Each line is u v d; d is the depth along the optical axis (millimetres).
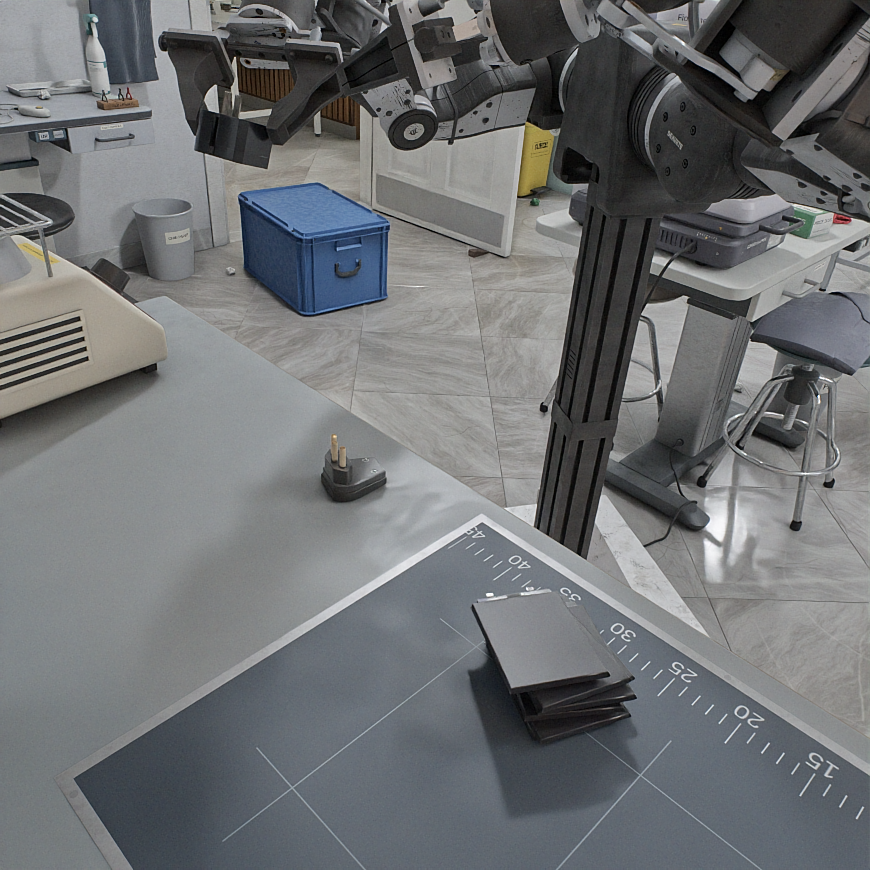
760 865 442
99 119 2494
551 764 488
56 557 617
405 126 842
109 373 816
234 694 519
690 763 495
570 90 819
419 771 479
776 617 1836
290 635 563
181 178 3376
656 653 569
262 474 722
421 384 2662
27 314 725
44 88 2756
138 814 447
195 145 609
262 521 667
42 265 758
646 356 2935
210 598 590
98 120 2493
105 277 803
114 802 452
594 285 875
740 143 611
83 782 461
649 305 3341
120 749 480
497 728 508
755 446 2454
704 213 1565
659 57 461
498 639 520
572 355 948
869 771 497
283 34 622
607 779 482
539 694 488
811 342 1865
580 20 458
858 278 3757
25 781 460
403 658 552
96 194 3149
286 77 5744
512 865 435
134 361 833
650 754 498
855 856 450
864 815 472
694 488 2249
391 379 2679
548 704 481
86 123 2471
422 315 3127
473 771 481
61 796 453
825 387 2442
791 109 459
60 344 761
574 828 455
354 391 2597
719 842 452
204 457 740
